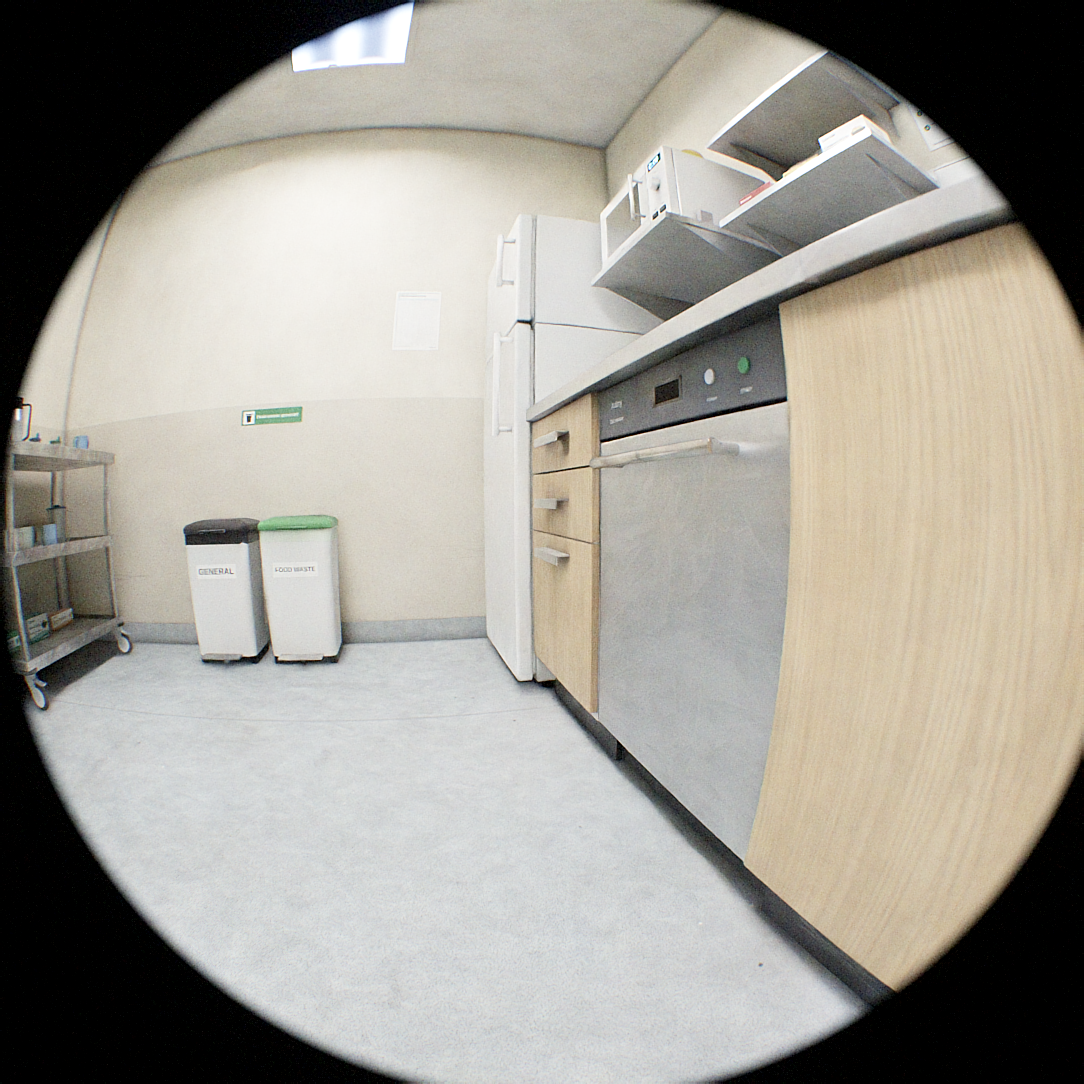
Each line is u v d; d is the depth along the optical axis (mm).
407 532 2167
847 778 413
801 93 701
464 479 2224
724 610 671
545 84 1651
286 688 1527
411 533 2173
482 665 1910
